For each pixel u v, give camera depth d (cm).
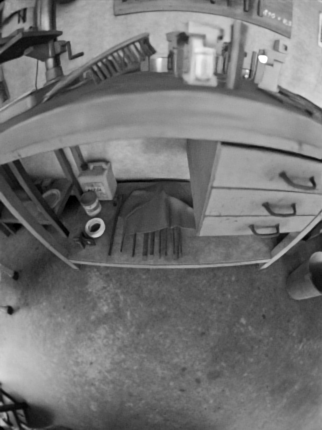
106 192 95.0
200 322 73.8
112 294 81.9
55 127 19.6
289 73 51.2
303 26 22.6
